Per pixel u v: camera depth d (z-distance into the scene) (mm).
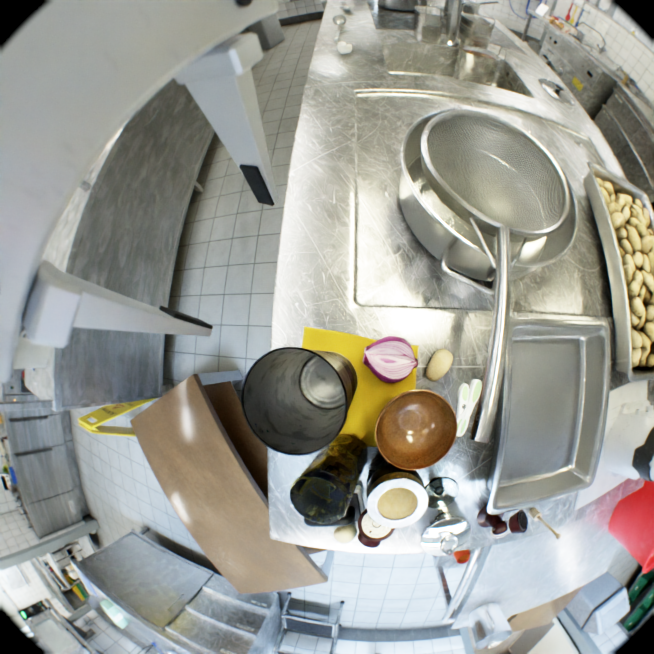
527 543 361
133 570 872
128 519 1482
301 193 463
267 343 1428
